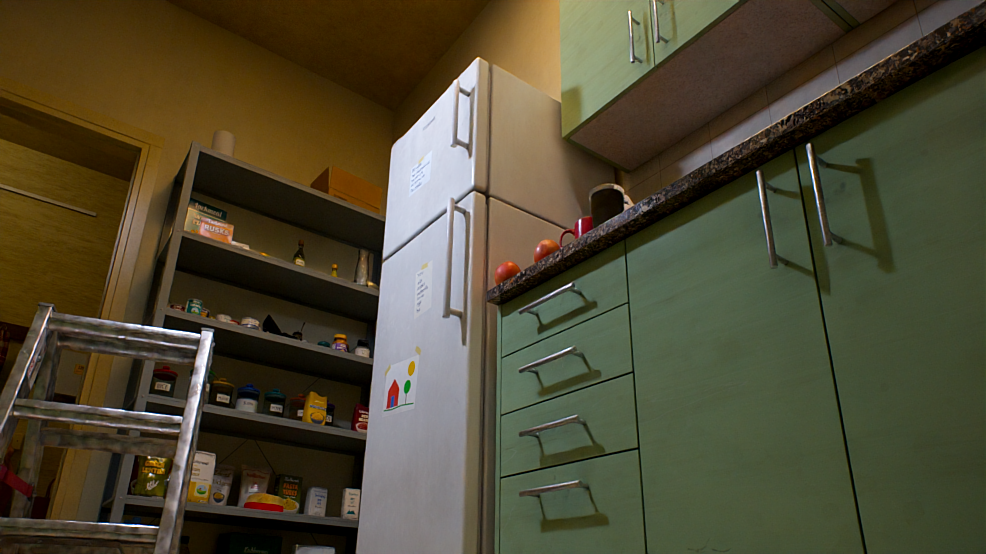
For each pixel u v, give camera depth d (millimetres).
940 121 1013
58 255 4985
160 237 3401
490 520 1708
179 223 3068
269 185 3502
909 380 965
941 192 988
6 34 3263
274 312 3631
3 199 4887
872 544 956
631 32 2016
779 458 1097
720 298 1262
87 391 3019
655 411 1327
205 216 3427
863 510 975
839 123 1147
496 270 1867
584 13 2321
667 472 1271
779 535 1068
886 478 960
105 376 3069
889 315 1007
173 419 1679
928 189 1004
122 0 3649
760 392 1151
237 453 3315
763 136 1220
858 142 1111
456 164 2140
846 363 1043
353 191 3763
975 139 970
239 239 3637
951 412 914
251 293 3588
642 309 1417
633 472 1338
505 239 2027
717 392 1221
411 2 3735
